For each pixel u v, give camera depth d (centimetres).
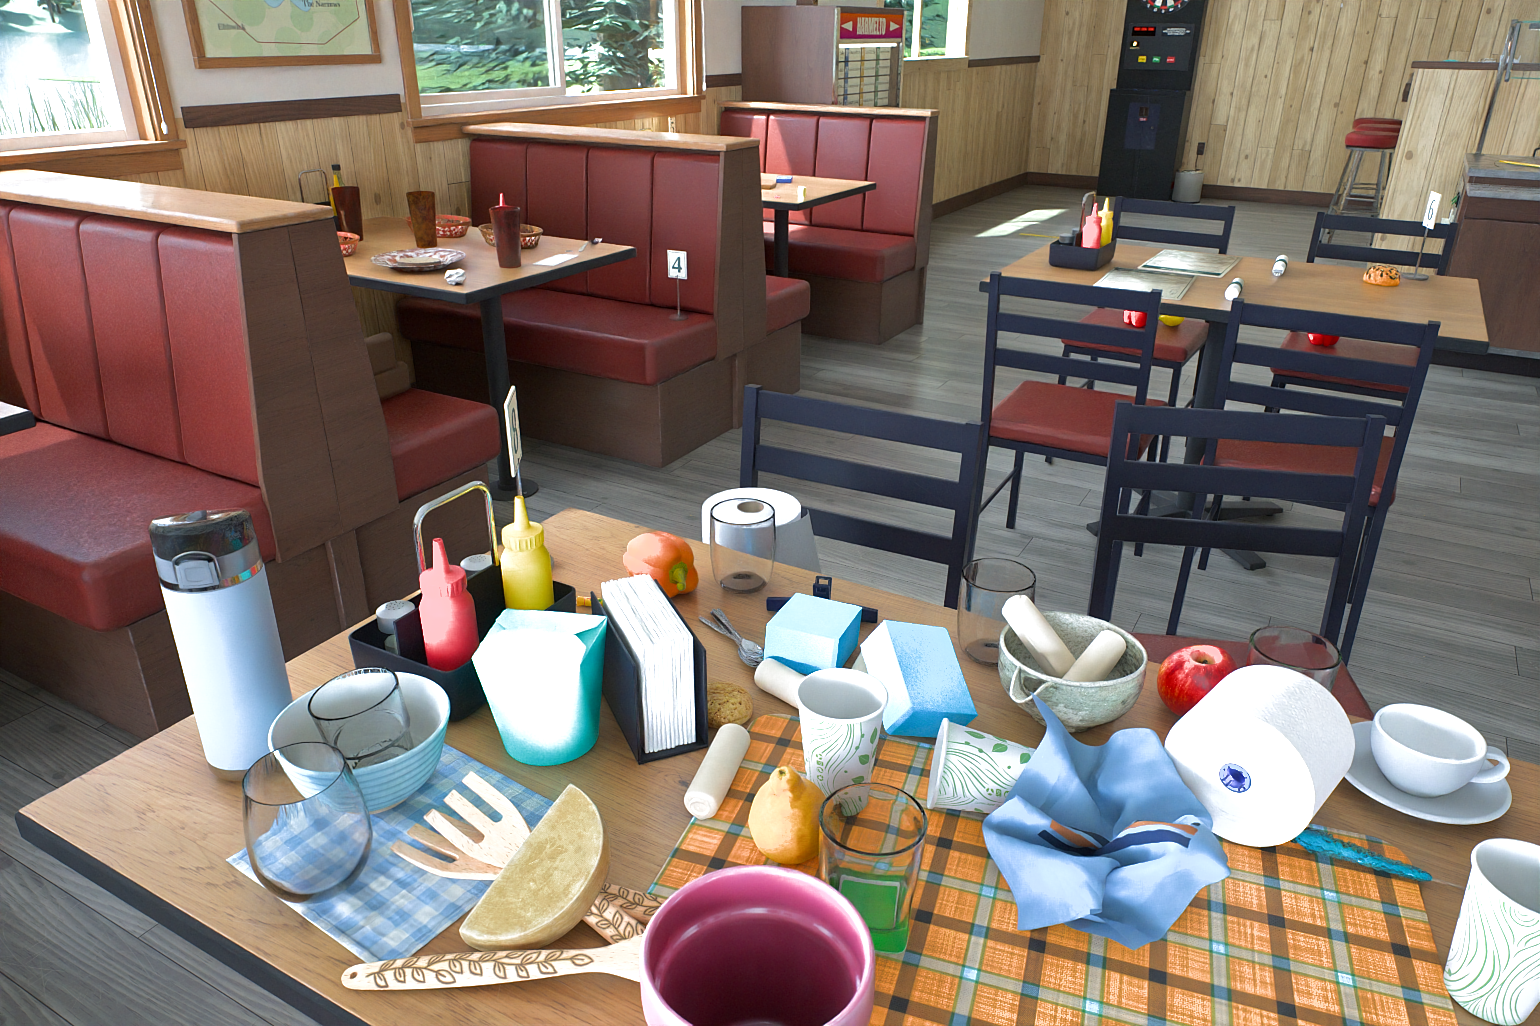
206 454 234.1
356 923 81.3
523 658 94.3
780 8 533.7
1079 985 76.4
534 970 75.2
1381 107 866.9
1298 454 250.2
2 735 224.7
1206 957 78.8
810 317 517.3
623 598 102.7
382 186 376.5
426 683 97.9
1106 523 171.2
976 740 91.0
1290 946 79.9
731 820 92.0
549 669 94.0
